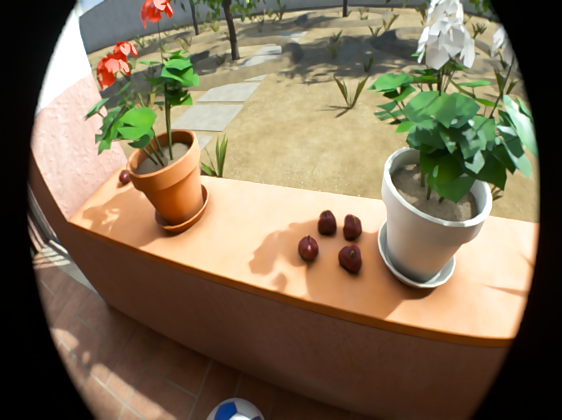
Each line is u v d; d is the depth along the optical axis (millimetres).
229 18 3866
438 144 243
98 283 945
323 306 425
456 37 191
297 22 6334
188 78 430
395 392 549
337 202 596
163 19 11012
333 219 519
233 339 682
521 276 387
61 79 602
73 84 648
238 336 653
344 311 413
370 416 715
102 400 790
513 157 245
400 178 414
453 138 230
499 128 243
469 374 411
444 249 340
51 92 574
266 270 485
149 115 391
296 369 654
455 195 267
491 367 379
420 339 390
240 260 510
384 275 446
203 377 856
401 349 426
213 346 796
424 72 389
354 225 498
